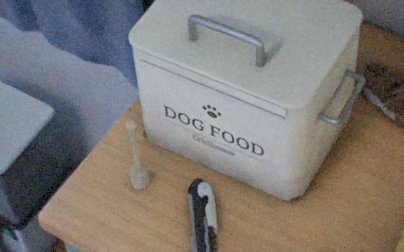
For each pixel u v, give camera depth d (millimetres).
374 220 1094
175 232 1097
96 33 1500
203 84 1031
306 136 1031
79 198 1132
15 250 1921
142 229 1102
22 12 1581
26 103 1786
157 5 1077
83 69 1790
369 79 1205
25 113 1771
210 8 1070
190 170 1150
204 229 1082
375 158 1147
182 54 1029
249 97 1000
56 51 1798
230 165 1117
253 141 1058
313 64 1012
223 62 1019
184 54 1029
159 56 1031
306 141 1038
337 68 1040
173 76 1049
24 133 1743
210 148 1113
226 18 1059
